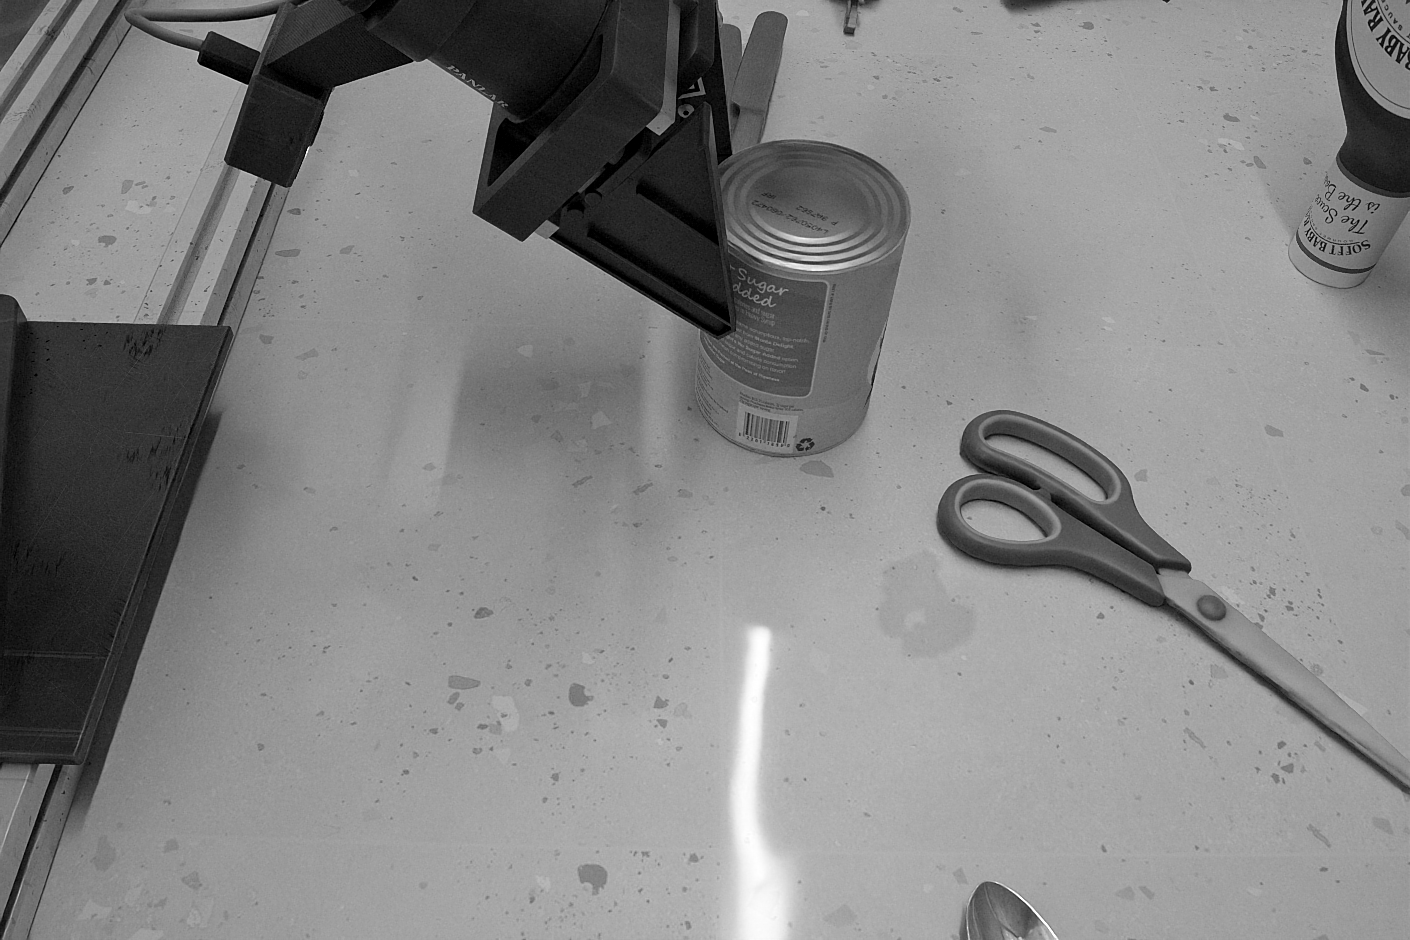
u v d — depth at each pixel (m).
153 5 0.675
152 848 0.365
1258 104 0.659
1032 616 0.435
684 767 0.391
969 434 0.476
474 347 0.509
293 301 0.523
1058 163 0.613
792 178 0.431
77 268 0.531
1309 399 0.512
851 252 0.406
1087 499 0.457
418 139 0.602
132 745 0.387
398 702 0.402
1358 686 0.421
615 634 0.422
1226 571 0.451
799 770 0.392
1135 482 0.478
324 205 0.566
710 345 0.455
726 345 0.444
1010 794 0.390
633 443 0.479
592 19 0.340
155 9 0.370
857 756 0.396
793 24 0.688
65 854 0.362
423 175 0.583
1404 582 0.451
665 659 0.417
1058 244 0.571
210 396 0.443
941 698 0.412
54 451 0.418
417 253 0.546
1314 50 0.700
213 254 0.496
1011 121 0.635
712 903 0.363
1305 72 0.683
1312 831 0.385
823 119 0.628
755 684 0.412
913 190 0.592
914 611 0.434
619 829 0.377
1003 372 0.514
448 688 0.406
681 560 0.444
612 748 0.394
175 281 0.485
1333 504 0.475
